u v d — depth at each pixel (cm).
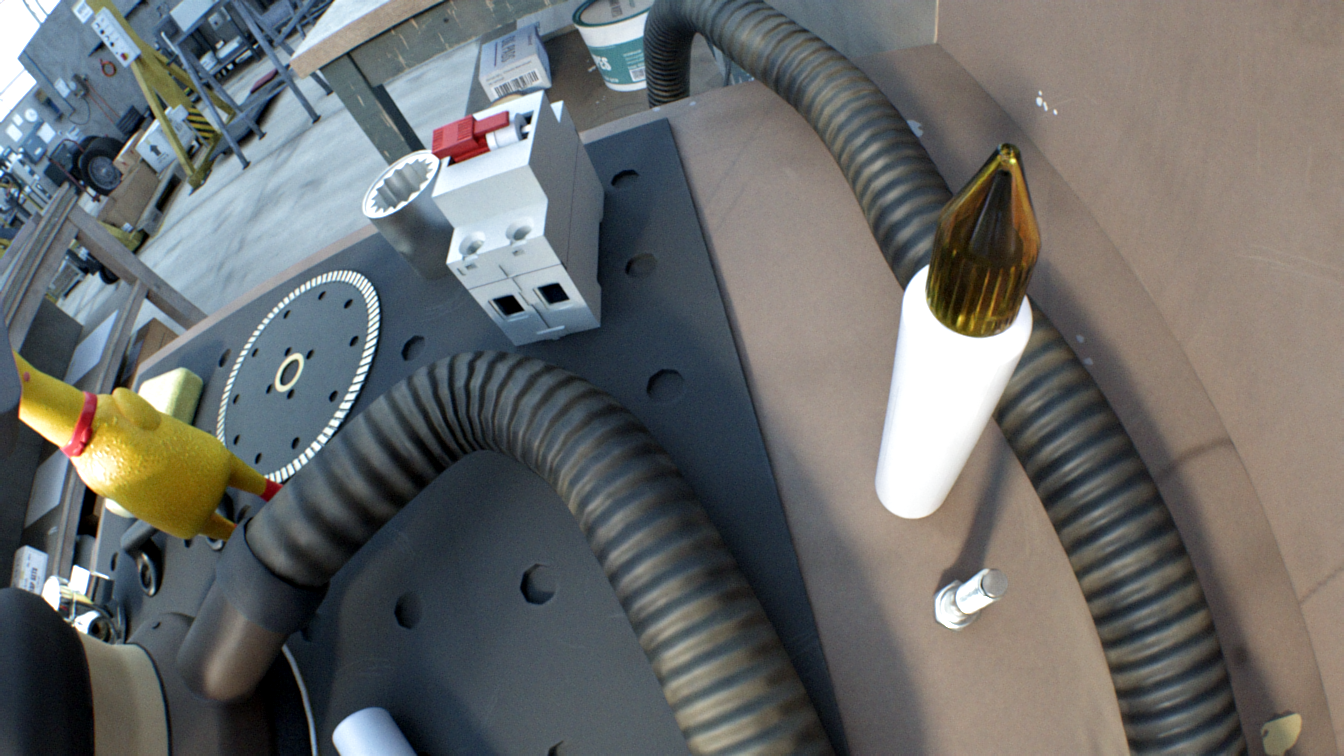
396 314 24.5
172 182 282.2
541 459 16.0
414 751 14.8
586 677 15.8
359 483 15.1
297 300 27.0
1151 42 12.9
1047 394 14.2
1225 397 15.0
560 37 109.3
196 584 20.0
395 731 14.7
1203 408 15.8
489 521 18.7
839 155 20.5
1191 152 13.3
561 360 21.2
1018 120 23.0
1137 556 11.8
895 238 18.1
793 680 12.9
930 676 14.4
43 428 10.0
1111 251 19.3
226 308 30.1
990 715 13.5
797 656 15.1
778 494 17.4
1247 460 14.3
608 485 14.8
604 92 93.2
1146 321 17.7
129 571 21.4
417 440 16.0
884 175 18.5
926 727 13.8
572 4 114.1
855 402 18.7
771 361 19.9
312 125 246.1
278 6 360.5
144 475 13.3
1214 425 15.5
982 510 16.2
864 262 21.1
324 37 54.8
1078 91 17.8
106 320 124.3
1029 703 13.4
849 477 17.6
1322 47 6.9
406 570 18.4
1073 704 13.0
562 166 19.7
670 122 27.4
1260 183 10.9
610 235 23.7
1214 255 13.9
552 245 17.7
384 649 17.2
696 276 21.8
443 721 15.7
